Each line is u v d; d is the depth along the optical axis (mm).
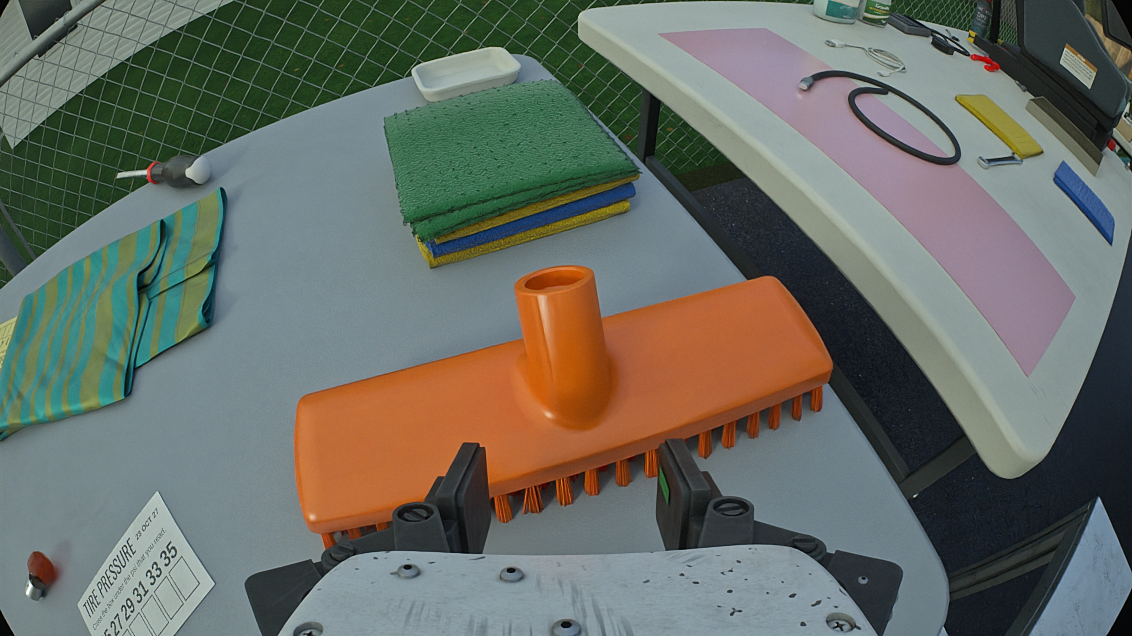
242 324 284
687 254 313
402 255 317
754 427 228
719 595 68
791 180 374
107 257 317
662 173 805
